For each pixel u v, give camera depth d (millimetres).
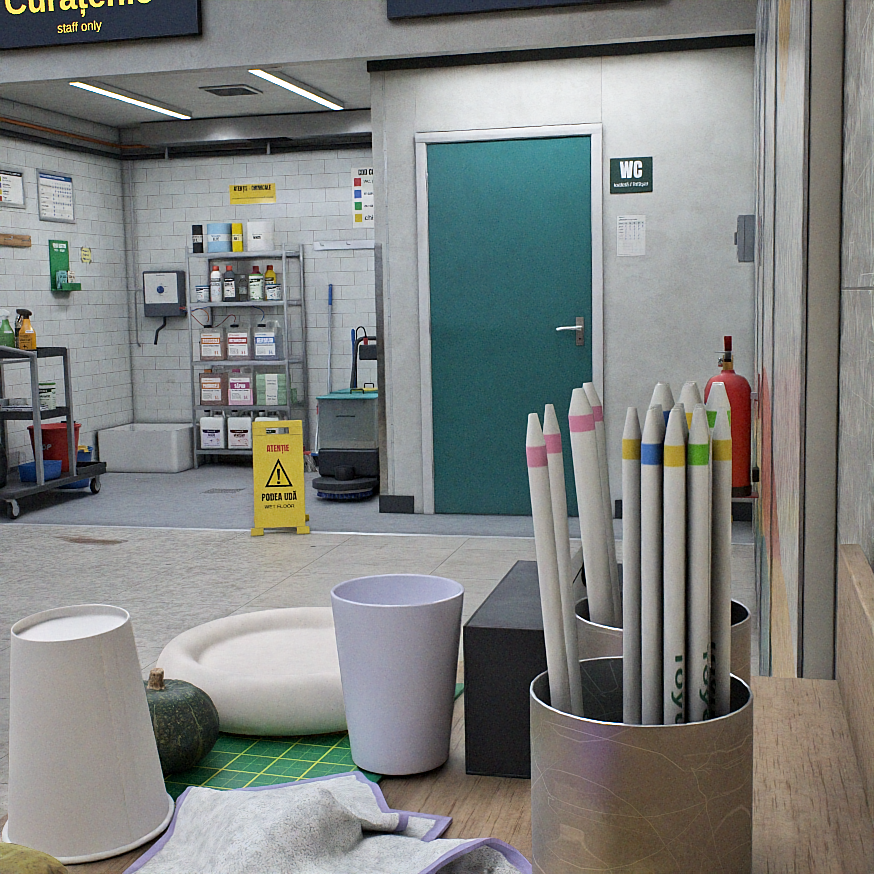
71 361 8515
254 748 765
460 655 4131
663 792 430
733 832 443
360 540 6135
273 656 857
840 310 1116
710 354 6384
